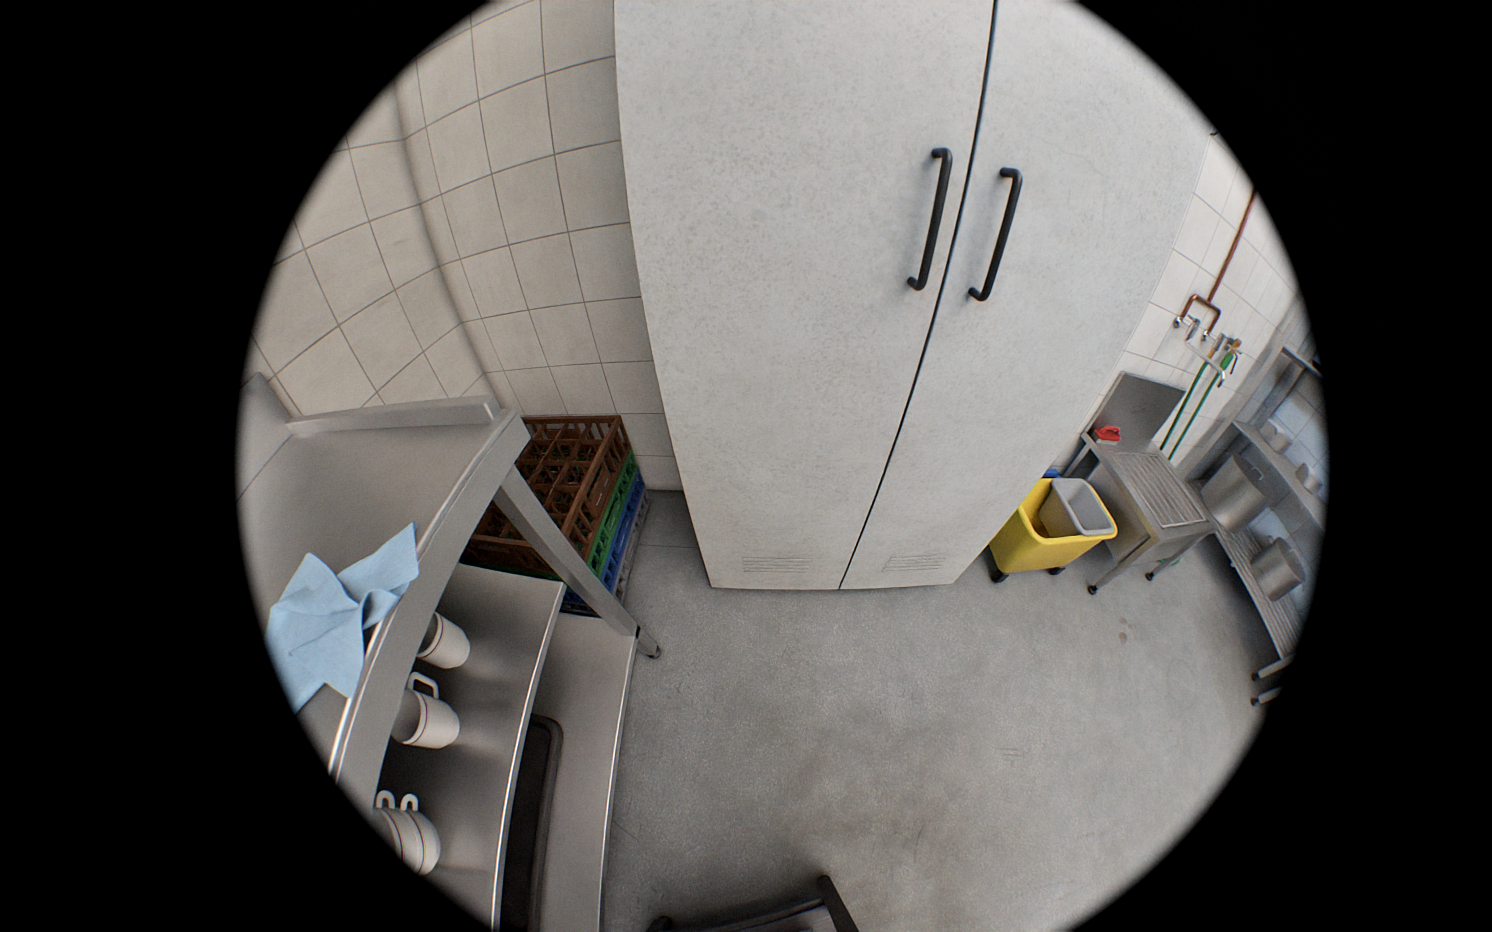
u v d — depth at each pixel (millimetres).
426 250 599
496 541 687
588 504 848
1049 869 432
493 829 235
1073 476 1351
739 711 837
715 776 704
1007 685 861
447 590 479
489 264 698
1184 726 604
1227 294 611
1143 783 523
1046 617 1014
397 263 517
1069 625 981
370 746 104
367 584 169
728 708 841
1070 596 1063
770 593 1104
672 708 827
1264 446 789
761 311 426
